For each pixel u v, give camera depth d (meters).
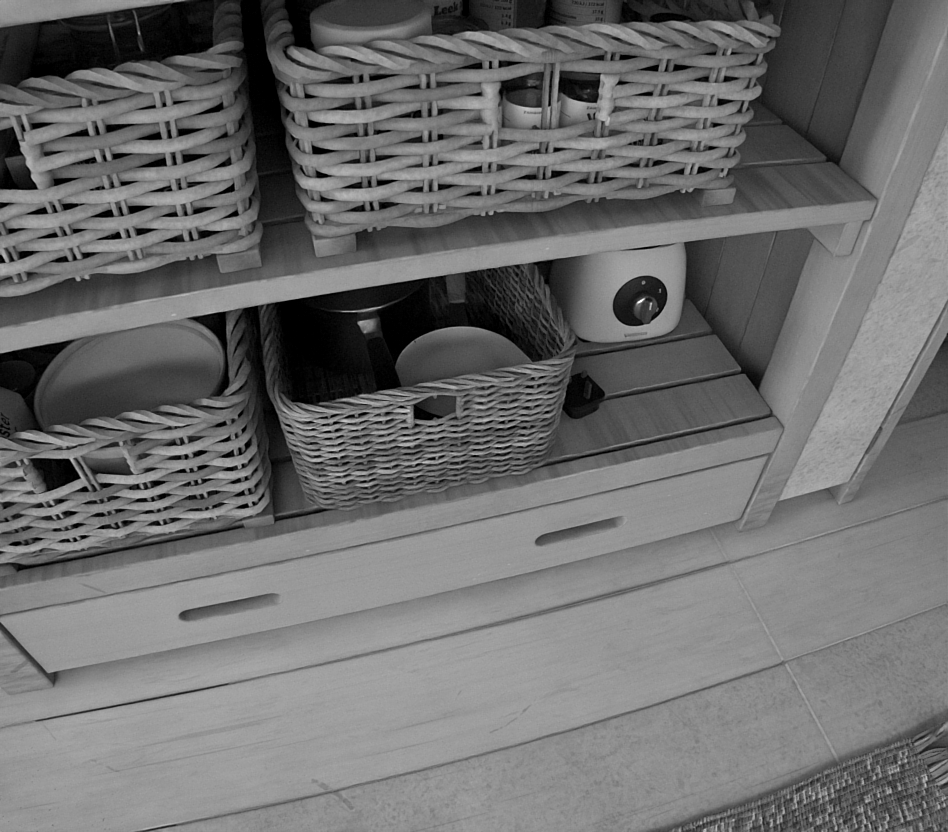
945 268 0.755
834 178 0.679
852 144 0.673
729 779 0.799
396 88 0.482
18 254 0.489
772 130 0.745
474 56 0.473
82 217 0.479
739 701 0.864
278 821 0.758
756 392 0.920
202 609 0.840
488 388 0.711
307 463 0.722
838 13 0.686
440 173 0.535
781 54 0.785
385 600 0.905
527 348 0.859
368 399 0.670
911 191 0.655
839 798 0.773
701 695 0.870
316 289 0.562
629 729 0.841
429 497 0.798
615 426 0.875
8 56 0.556
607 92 0.522
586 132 0.551
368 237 0.582
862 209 0.658
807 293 0.790
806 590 0.971
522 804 0.780
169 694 0.853
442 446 0.747
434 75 0.483
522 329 0.875
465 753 0.819
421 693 0.868
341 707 0.852
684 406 0.900
